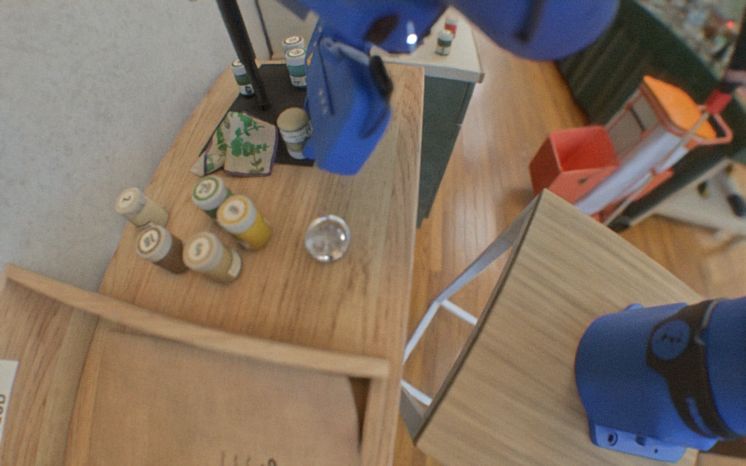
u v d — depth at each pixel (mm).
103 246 250
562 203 338
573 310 275
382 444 187
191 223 269
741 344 98
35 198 164
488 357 256
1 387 111
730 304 123
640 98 759
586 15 93
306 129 267
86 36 173
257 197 283
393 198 283
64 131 181
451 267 1194
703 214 1065
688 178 852
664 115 654
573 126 1643
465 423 229
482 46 2065
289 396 192
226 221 210
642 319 208
